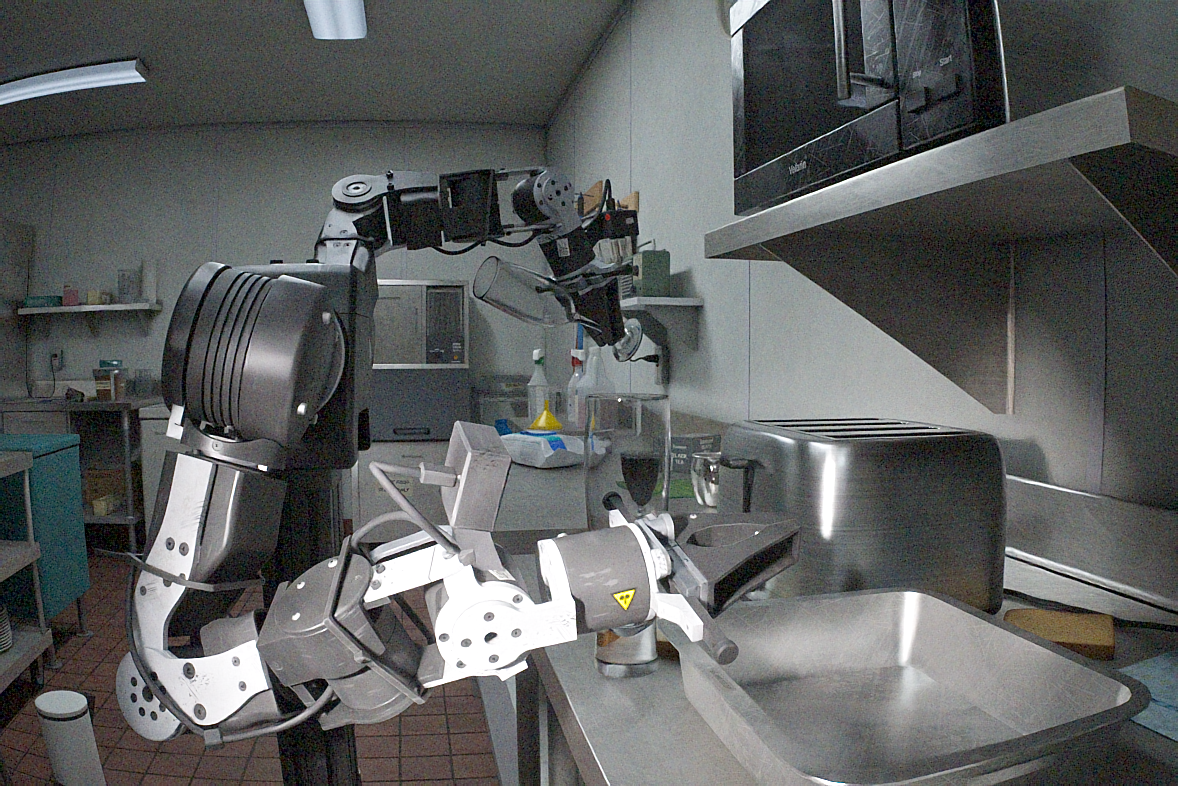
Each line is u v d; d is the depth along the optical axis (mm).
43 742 2066
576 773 1114
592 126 4025
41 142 4660
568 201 999
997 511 818
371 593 447
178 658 469
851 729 592
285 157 5066
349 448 616
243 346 478
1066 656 536
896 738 571
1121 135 421
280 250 5094
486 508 426
